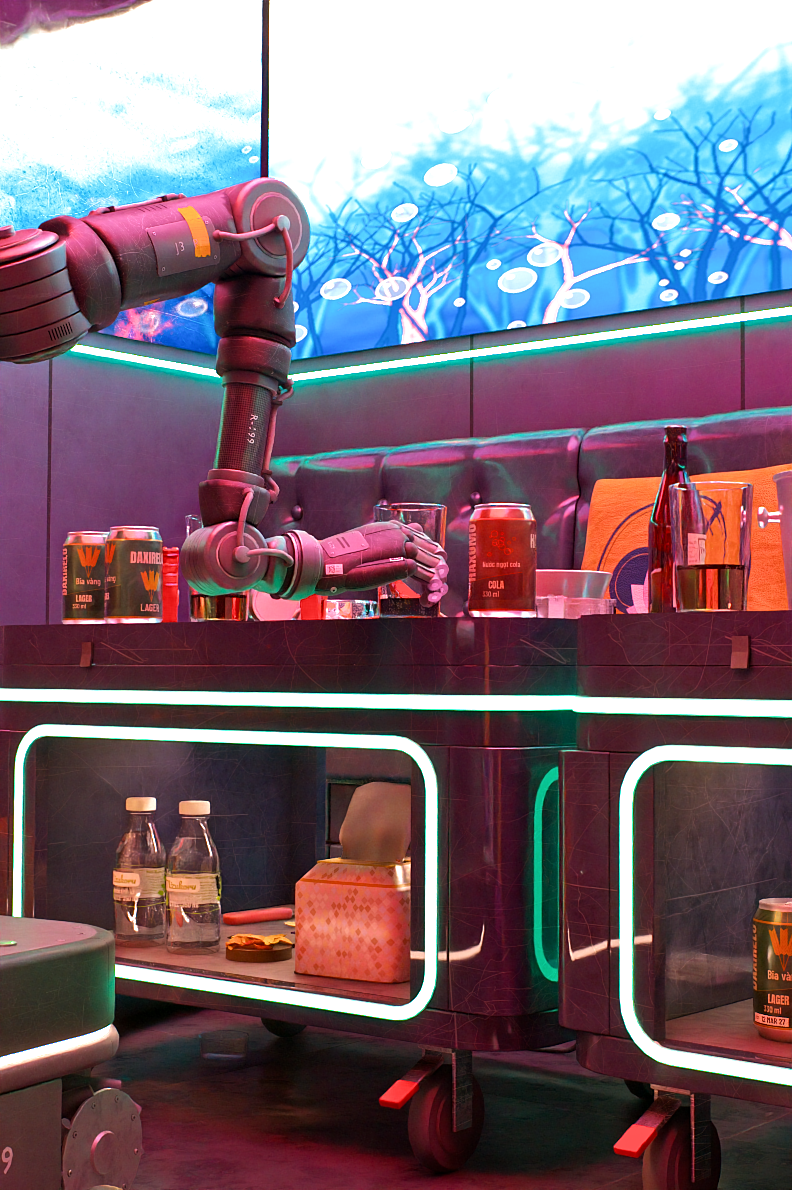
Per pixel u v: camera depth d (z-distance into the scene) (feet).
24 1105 4.753
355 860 6.183
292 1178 5.582
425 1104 5.558
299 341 12.762
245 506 5.342
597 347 11.204
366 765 8.609
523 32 11.618
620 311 11.073
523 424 11.539
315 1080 6.922
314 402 12.689
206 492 5.425
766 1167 5.732
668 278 10.865
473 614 5.769
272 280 5.451
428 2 12.128
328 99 12.671
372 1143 6.001
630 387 11.041
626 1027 5.064
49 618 11.461
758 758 4.827
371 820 6.333
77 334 4.968
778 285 10.398
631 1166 5.736
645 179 10.994
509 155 11.653
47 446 11.482
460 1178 5.591
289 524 12.134
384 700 5.665
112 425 11.905
